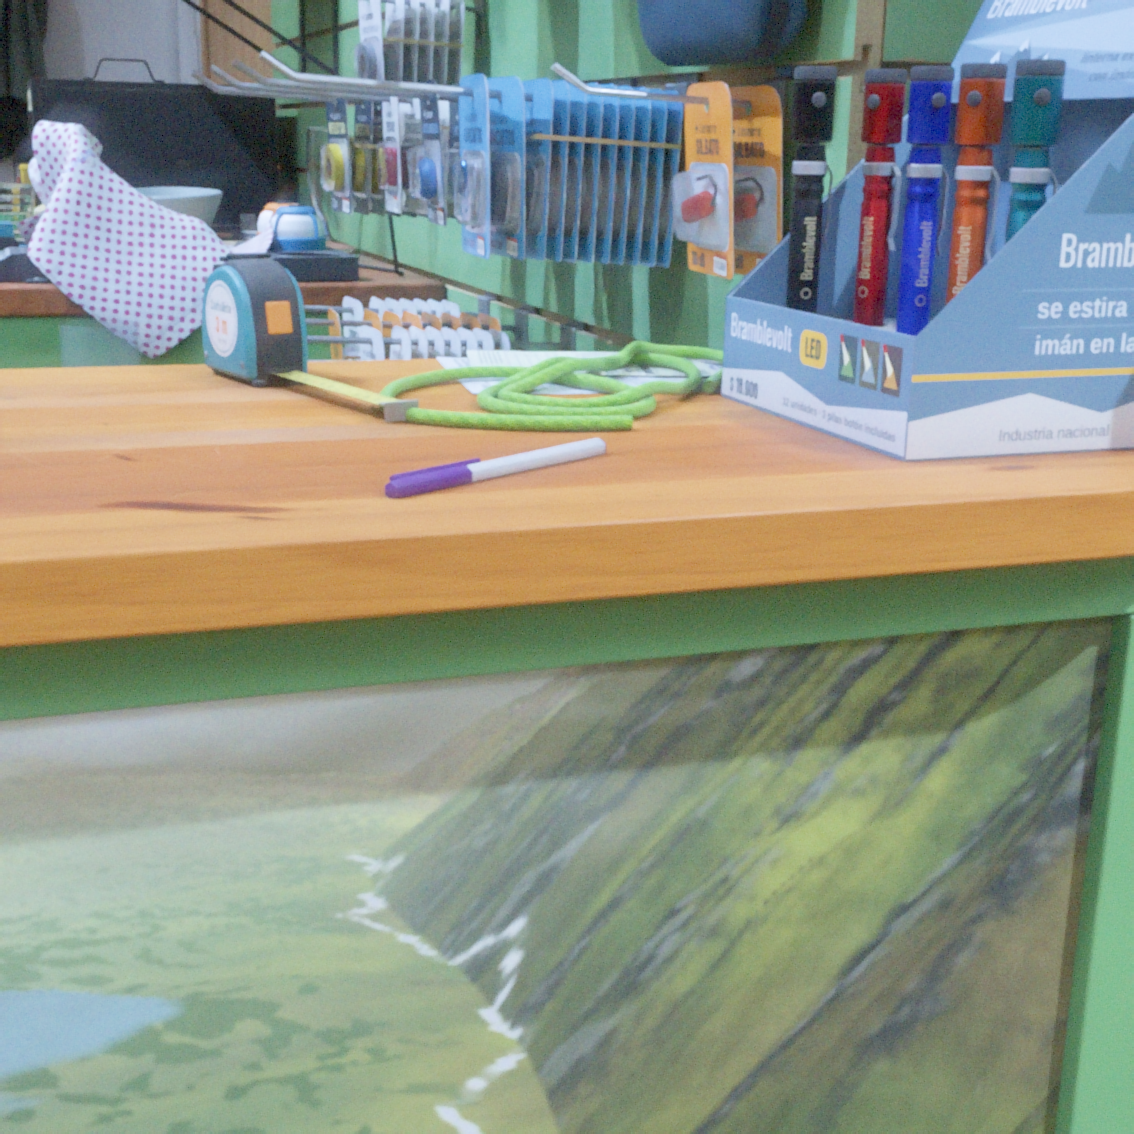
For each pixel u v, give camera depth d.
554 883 0.683
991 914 0.772
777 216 0.984
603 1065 0.716
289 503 0.602
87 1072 0.632
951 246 0.773
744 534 0.607
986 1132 0.807
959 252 0.768
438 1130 0.695
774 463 0.698
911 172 0.800
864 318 0.857
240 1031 0.651
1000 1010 0.789
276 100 2.716
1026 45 0.818
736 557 0.608
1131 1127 0.824
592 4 1.292
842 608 0.684
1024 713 0.747
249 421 0.771
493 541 0.572
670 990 0.718
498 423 0.760
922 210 0.802
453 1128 0.698
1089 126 0.809
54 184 1.695
